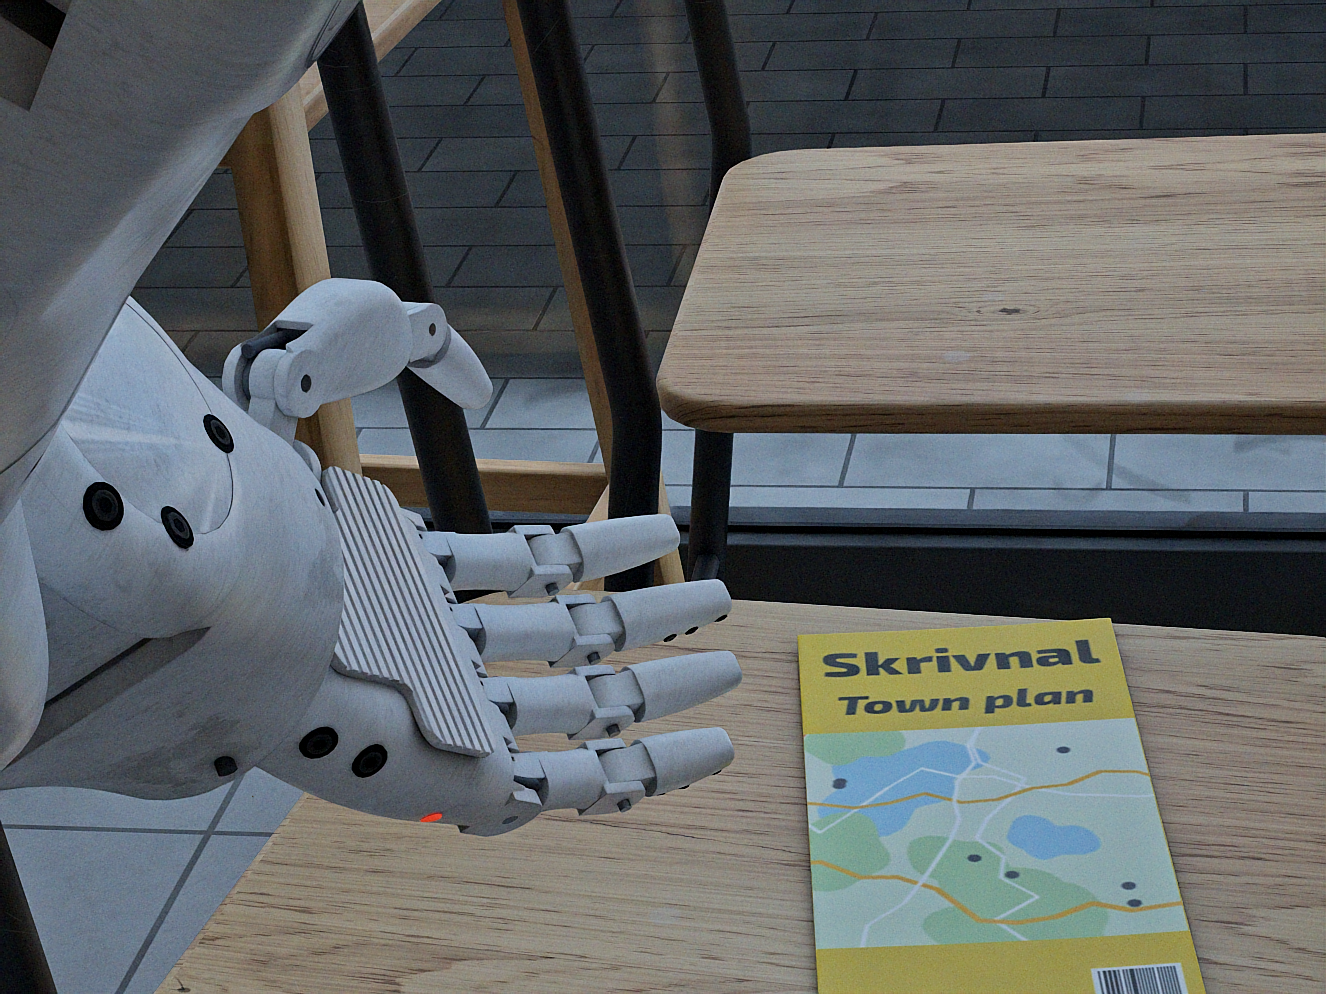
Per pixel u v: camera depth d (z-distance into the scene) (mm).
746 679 1106
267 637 577
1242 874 970
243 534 550
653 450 1318
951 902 959
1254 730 1049
